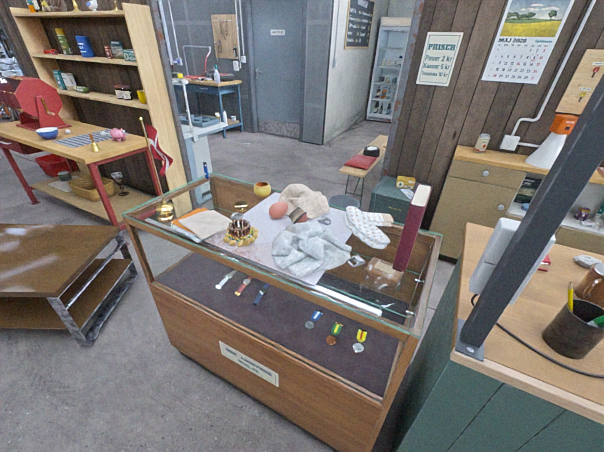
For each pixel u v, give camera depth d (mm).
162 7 5028
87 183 2940
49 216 2774
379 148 3087
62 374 1490
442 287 2092
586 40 1539
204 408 1370
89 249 1653
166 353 1603
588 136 381
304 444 1257
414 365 1408
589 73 1581
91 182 2841
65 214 2812
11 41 3048
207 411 1359
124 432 1279
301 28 4214
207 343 1293
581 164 398
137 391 1428
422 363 1170
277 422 1327
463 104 1938
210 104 5583
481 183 1887
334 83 4604
